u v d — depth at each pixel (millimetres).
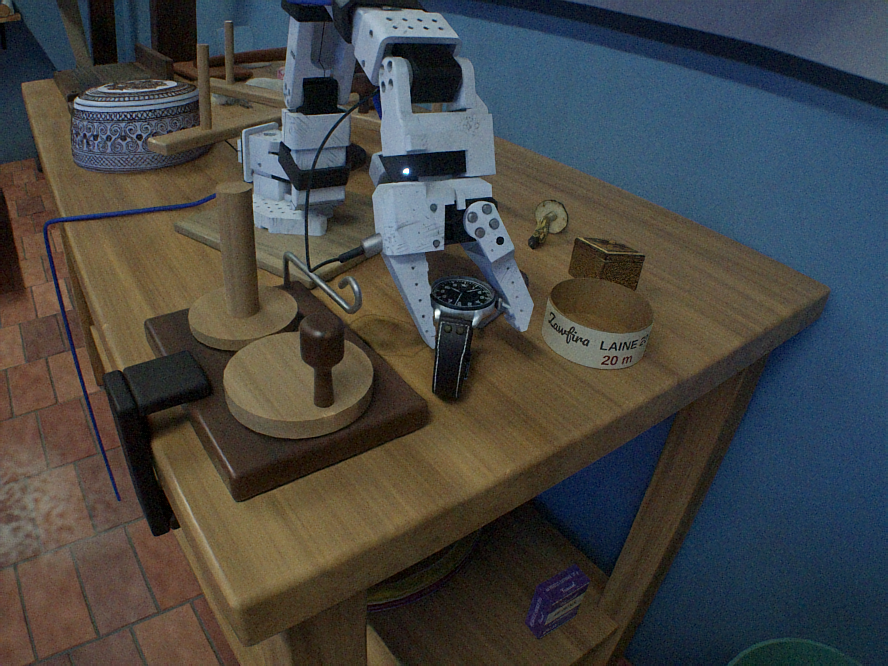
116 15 2947
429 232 348
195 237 544
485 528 1046
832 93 552
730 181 675
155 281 478
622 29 729
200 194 644
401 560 314
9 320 1720
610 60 758
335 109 501
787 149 609
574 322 425
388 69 328
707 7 631
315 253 523
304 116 486
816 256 616
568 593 832
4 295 1837
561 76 829
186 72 1152
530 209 690
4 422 1354
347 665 400
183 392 325
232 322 385
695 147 699
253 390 325
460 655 837
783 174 621
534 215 676
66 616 967
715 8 624
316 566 275
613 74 761
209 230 545
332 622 360
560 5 793
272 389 327
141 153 683
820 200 595
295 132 489
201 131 596
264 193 582
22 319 1733
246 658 793
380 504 311
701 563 851
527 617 880
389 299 489
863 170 549
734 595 813
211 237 533
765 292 573
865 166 547
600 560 1032
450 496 321
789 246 638
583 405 397
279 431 312
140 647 951
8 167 2884
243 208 354
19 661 872
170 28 1577
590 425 382
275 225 547
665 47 690
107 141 665
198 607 1037
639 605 863
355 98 772
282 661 366
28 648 896
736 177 668
